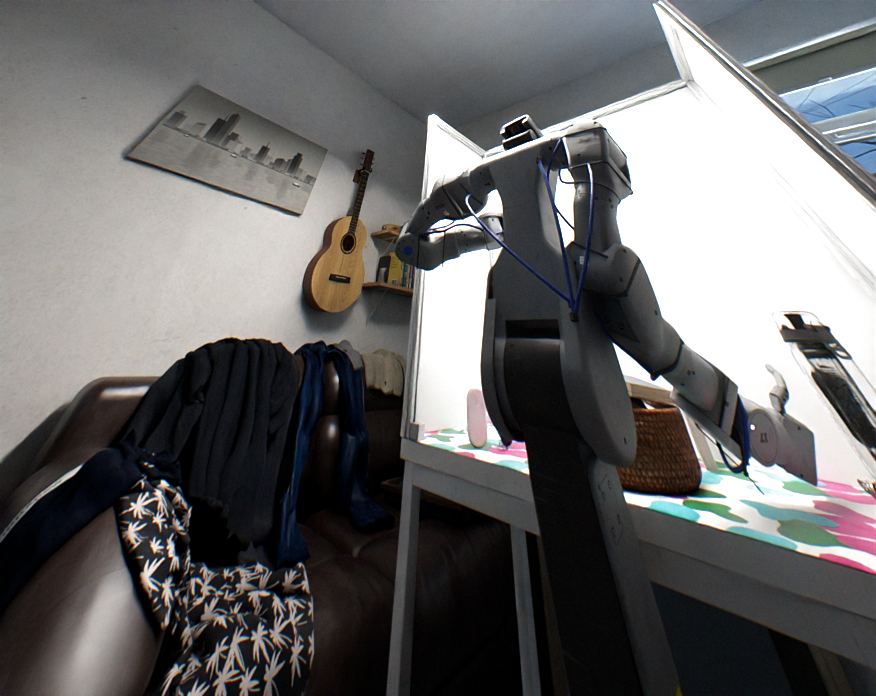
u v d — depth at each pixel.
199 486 0.733
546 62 2.427
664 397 0.621
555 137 0.765
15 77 1.100
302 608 0.593
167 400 0.882
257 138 1.668
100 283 1.043
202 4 1.803
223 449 0.813
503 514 0.544
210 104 1.555
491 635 0.805
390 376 1.375
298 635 0.559
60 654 0.402
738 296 0.814
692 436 0.687
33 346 0.894
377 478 1.125
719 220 0.927
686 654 0.833
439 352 0.917
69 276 0.999
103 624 0.433
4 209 0.959
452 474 0.619
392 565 0.766
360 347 1.634
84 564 0.470
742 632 0.838
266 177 1.613
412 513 0.638
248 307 1.332
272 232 1.545
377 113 2.636
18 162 1.021
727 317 0.805
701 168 1.035
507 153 0.853
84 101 1.215
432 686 0.660
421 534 0.859
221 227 1.385
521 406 0.459
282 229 1.590
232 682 0.484
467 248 0.885
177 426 0.819
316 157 1.911
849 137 1.420
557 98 2.552
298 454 0.915
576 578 0.360
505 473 0.567
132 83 1.365
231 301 1.296
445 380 0.888
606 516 0.373
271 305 1.402
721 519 0.423
